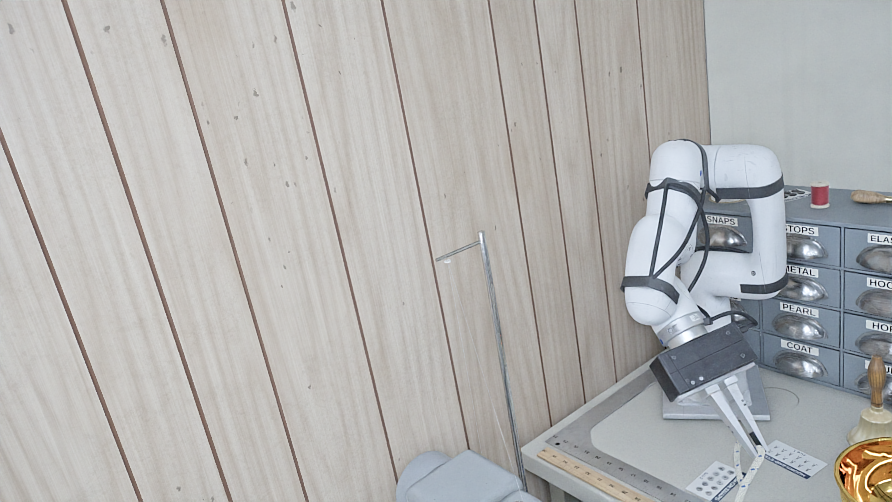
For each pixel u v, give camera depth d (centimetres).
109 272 79.2
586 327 135.1
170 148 81.5
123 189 78.9
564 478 116.0
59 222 75.3
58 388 77.6
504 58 111.9
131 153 78.9
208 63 82.8
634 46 131.9
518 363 124.4
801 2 128.7
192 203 84.0
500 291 118.9
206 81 82.9
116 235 79.1
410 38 100.1
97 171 76.9
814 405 121.5
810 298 120.7
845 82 127.2
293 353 95.6
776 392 127.2
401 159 102.2
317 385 98.7
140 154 79.5
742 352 101.7
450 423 116.0
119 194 78.7
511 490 91.2
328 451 101.5
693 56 144.3
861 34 122.5
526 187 119.2
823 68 129.4
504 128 114.1
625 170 135.6
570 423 129.1
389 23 97.6
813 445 111.5
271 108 88.5
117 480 83.2
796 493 102.0
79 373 78.8
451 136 107.4
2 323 73.3
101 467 81.8
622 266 139.5
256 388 92.8
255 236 89.6
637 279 101.9
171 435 86.5
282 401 95.6
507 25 111.3
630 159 136.1
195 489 89.5
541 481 133.2
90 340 79.0
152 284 82.4
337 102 94.2
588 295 134.0
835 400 121.8
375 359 104.5
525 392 126.7
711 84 148.5
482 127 111.1
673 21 138.3
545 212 123.1
